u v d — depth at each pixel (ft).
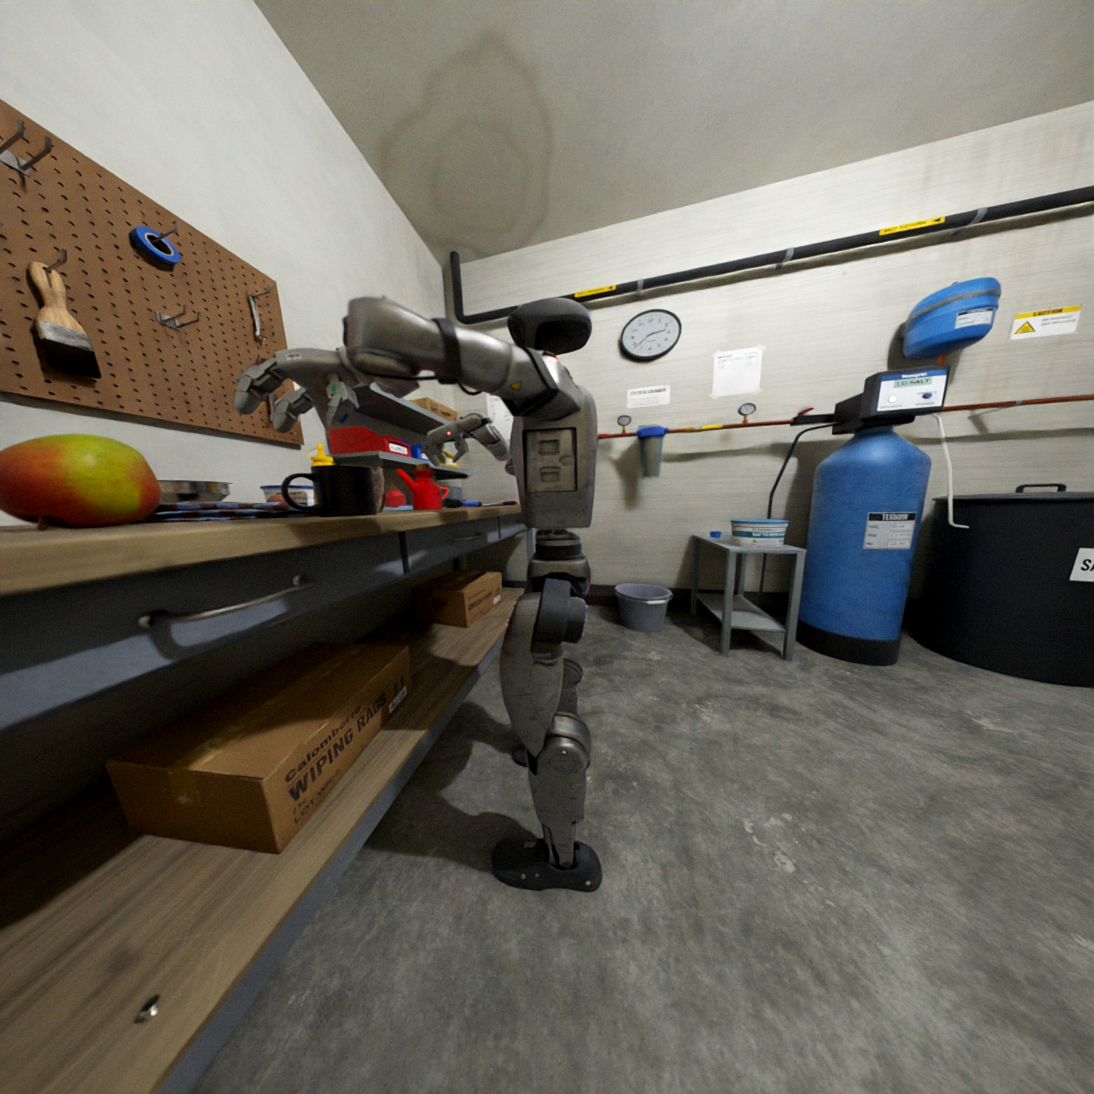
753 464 5.080
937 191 3.984
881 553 3.594
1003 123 3.735
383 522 1.453
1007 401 3.827
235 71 2.549
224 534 0.845
